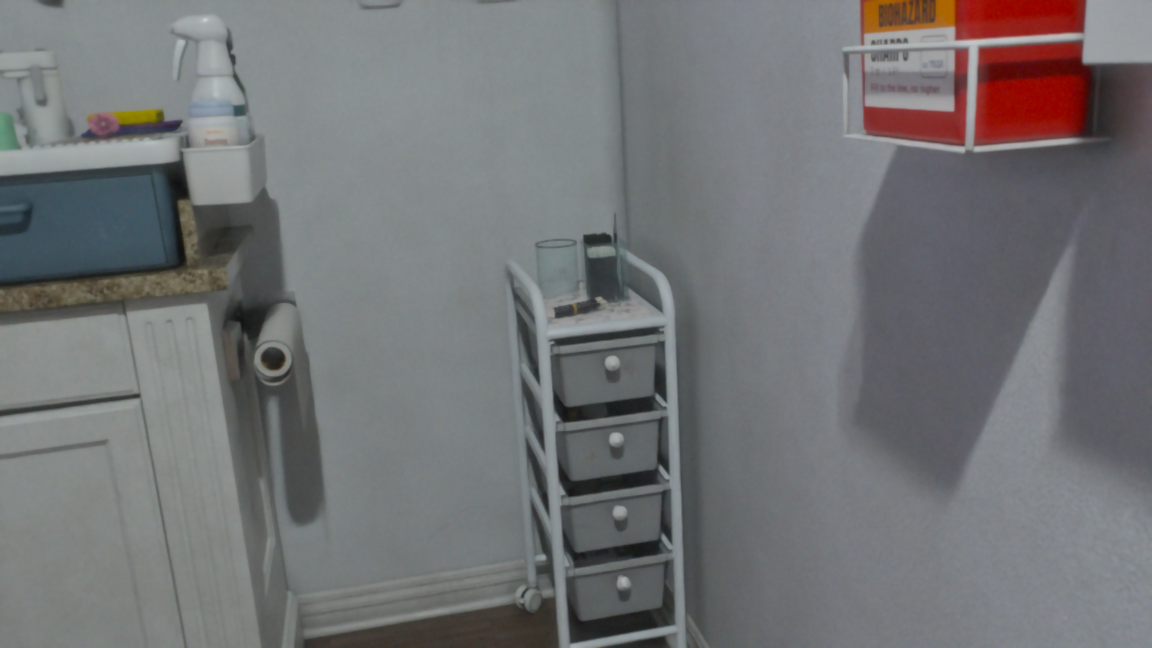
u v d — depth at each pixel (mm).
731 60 1433
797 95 1235
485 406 2139
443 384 2107
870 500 1166
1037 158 813
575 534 1795
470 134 1995
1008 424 891
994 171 870
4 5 1763
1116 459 763
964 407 956
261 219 1946
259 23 1861
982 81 702
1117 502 767
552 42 1987
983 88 704
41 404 1474
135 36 1820
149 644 1590
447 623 2169
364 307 2031
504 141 2013
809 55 1191
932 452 1021
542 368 1697
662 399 1802
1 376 1448
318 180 1952
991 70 701
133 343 1475
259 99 1893
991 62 700
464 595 2220
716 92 1506
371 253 2008
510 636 2105
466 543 2206
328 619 2162
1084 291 777
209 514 1562
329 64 1905
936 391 1001
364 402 2078
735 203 1481
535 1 1961
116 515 1536
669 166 1774
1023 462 876
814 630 1371
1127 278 731
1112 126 729
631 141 1999
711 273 1620
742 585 1643
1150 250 707
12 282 1428
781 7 1252
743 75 1396
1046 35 703
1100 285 759
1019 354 864
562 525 1904
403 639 2119
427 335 2074
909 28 761
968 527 972
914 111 773
